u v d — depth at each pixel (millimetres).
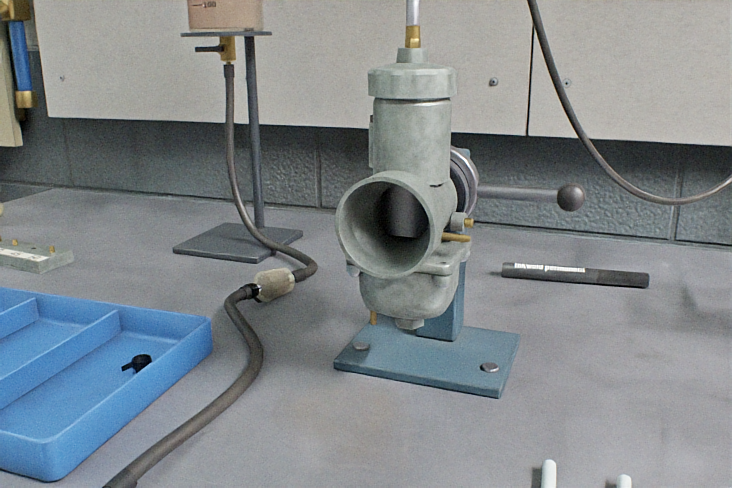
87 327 474
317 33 785
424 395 425
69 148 1029
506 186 423
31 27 988
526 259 685
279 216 862
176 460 360
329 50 786
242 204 712
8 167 1092
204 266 673
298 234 761
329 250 721
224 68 681
